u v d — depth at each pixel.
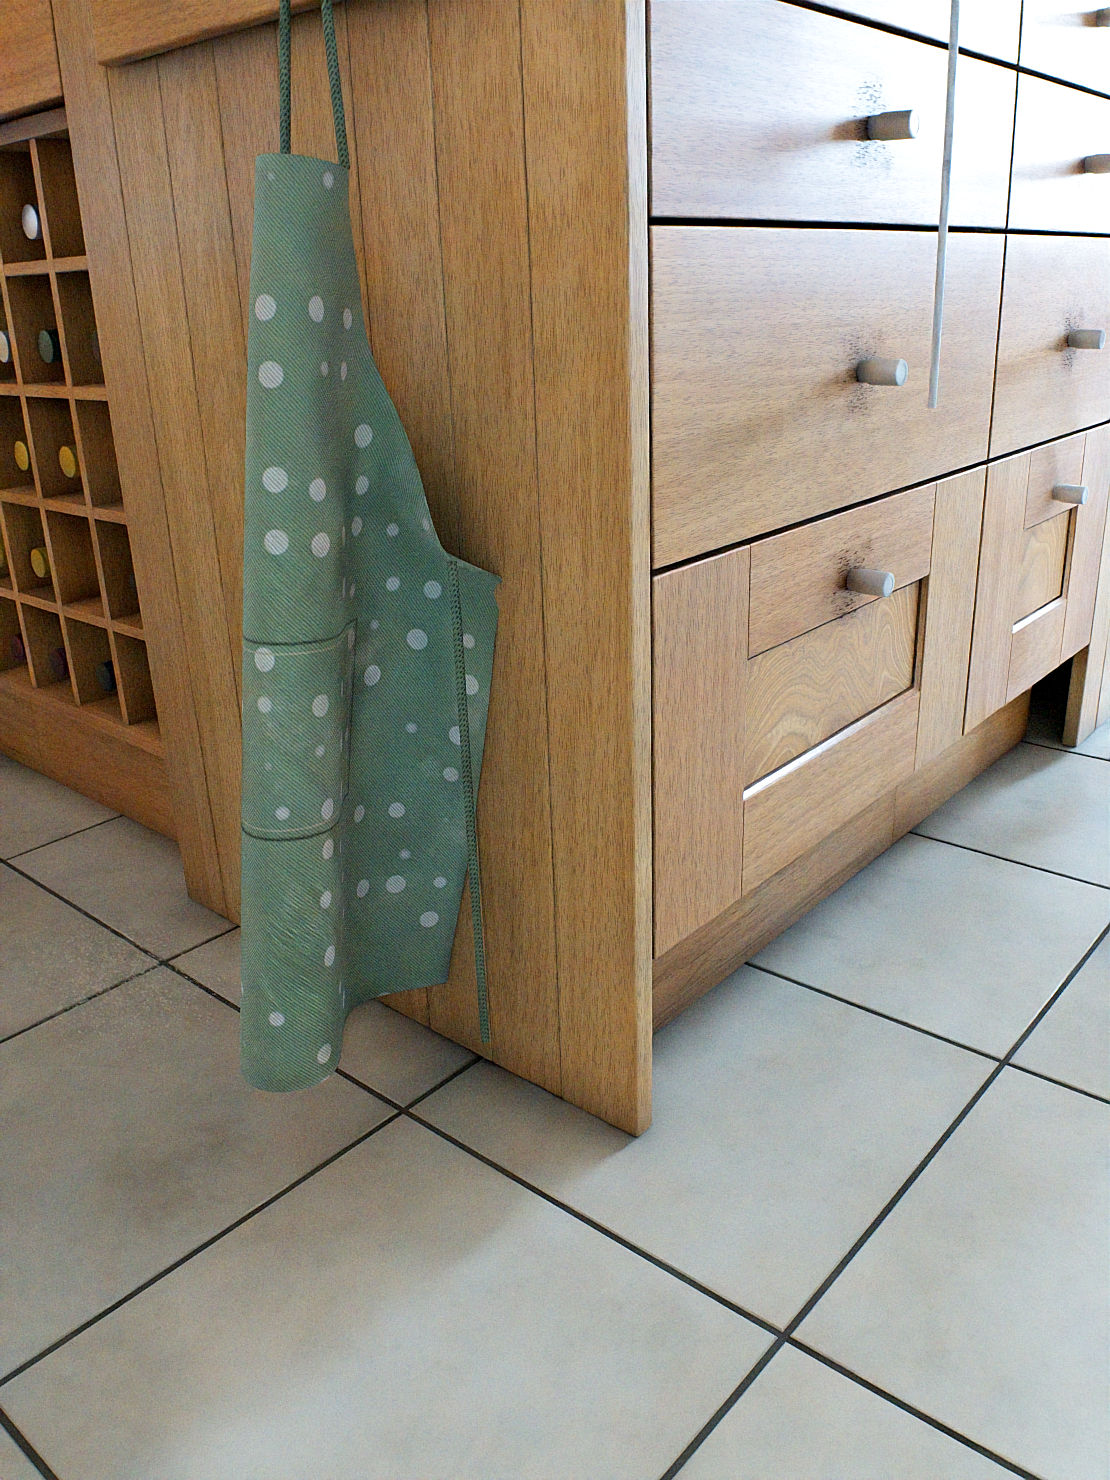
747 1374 0.667
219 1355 0.688
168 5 0.793
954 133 0.895
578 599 0.735
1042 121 1.017
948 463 1.012
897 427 0.924
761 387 0.764
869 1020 0.981
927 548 1.016
